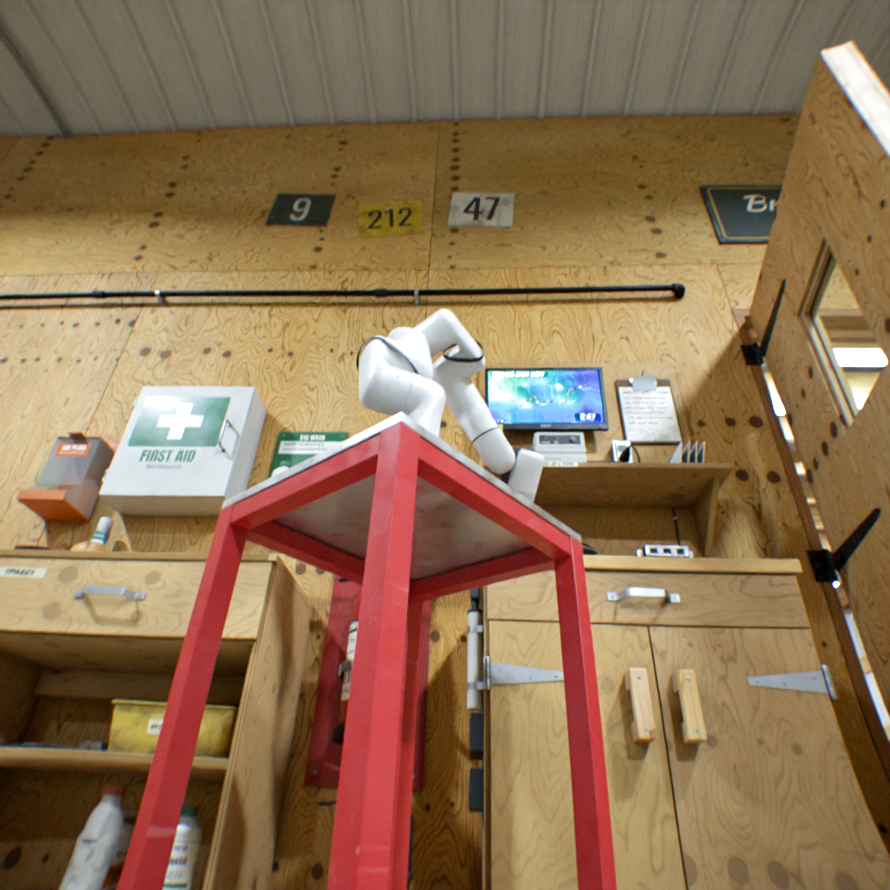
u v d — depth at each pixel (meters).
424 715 1.567
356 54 3.002
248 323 2.449
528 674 1.224
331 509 0.975
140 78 3.129
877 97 1.388
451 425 2.105
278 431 2.130
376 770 0.545
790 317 1.898
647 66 2.987
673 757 1.127
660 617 1.278
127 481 1.875
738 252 2.533
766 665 1.210
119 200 2.995
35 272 2.711
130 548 1.900
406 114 3.248
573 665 0.915
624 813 1.081
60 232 2.873
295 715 1.590
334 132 3.244
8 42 3.007
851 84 1.438
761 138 3.013
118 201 2.990
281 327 2.427
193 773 1.365
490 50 2.961
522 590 1.326
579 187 2.849
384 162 3.056
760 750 1.125
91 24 2.938
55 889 1.412
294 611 1.569
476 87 3.115
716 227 2.612
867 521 1.507
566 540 1.008
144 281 2.629
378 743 0.557
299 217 2.827
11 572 1.438
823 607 1.679
